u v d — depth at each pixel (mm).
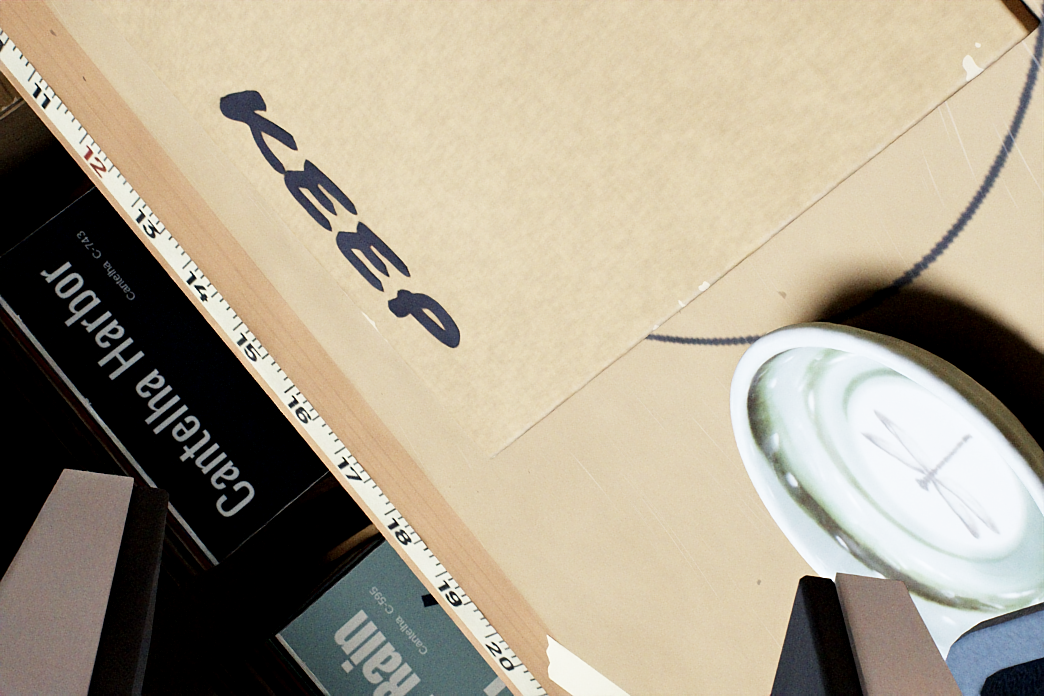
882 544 620
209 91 740
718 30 557
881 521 618
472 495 790
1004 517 585
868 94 535
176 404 2230
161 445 2219
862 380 590
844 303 593
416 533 836
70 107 824
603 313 662
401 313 740
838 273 588
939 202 547
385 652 2244
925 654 140
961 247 551
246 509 2234
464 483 789
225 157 768
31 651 126
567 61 604
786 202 577
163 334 2238
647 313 647
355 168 707
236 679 2369
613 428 703
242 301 822
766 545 684
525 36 610
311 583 2420
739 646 728
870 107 537
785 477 620
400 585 2261
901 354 551
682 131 589
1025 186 525
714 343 642
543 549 778
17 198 2525
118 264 2236
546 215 652
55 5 787
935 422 581
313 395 827
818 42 536
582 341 678
